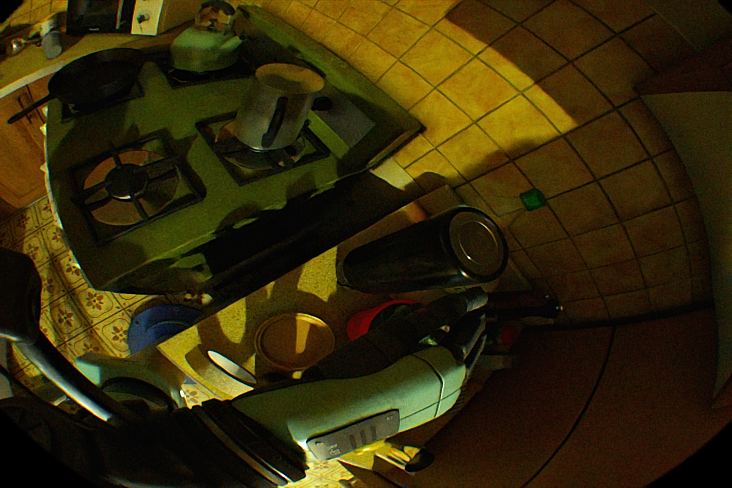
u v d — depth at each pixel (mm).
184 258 438
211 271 847
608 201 342
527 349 517
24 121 292
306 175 535
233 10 334
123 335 712
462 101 413
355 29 420
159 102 424
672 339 226
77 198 256
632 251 342
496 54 314
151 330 715
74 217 266
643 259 329
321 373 90
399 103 495
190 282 794
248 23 463
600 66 223
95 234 282
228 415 55
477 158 469
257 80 322
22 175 439
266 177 488
